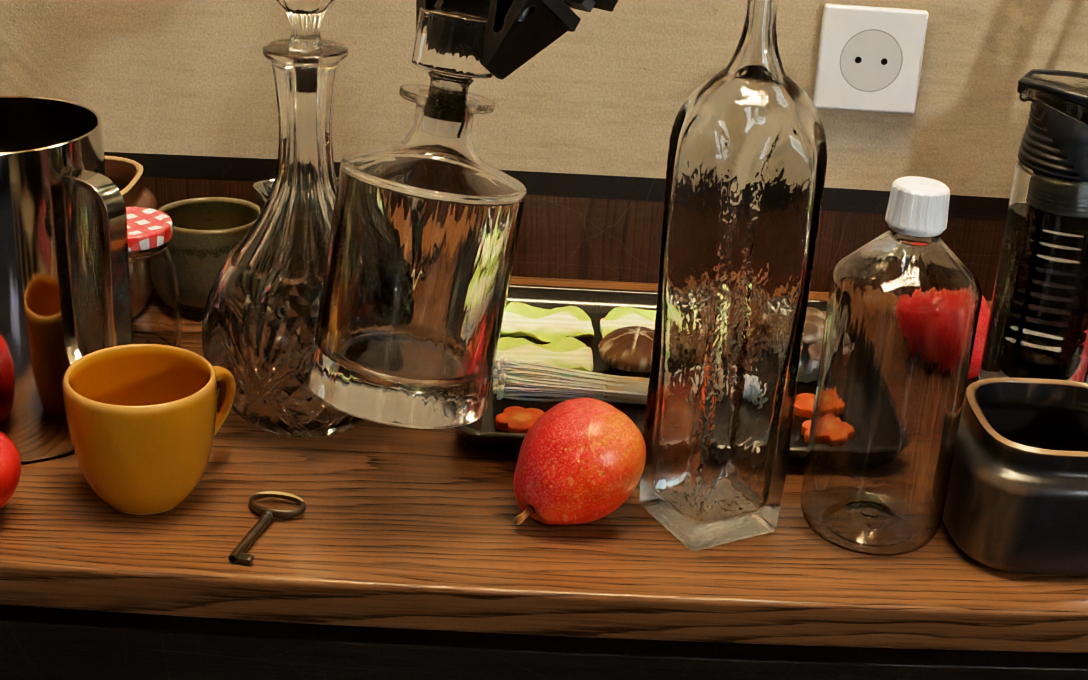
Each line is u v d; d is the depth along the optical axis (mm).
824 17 1204
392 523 919
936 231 854
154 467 879
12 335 923
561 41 1221
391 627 869
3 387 933
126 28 1216
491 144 1255
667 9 1211
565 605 862
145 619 901
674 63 1228
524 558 891
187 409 876
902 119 1246
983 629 870
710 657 900
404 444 1011
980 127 1249
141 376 943
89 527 893
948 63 1228
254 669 901
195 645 895
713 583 877
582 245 1289
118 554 869
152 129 1249
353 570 869
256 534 889
